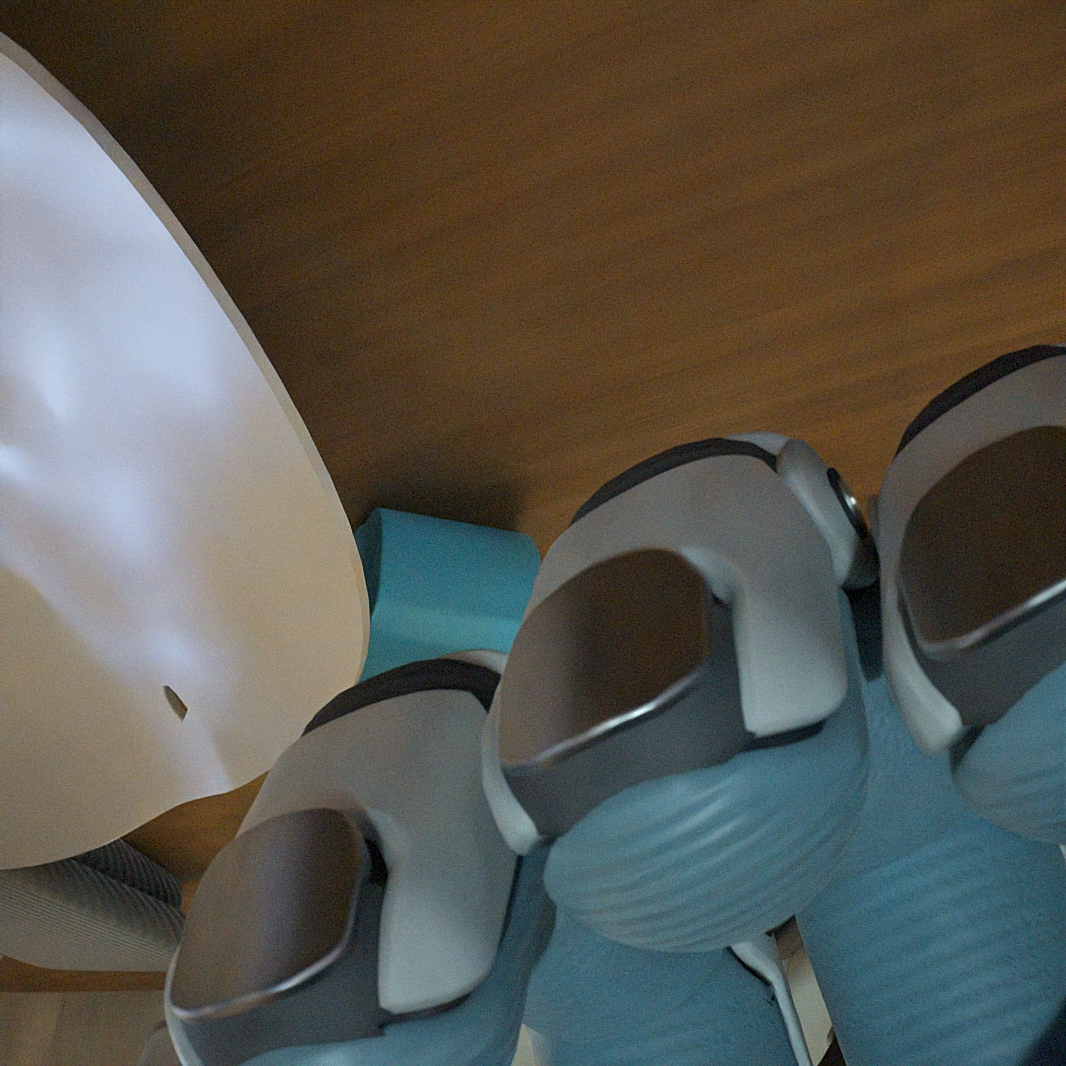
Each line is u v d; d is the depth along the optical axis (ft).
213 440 0.433
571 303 0.497
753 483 0.198
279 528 0.449
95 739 0.642
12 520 0.577
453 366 0.532
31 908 1.015
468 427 0.568
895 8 0.372
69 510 0.534
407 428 0.570
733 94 0.406
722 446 0.217
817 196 0.442
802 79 0.399
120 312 0.411
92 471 0.499
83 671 0.624
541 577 0.205
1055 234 0.448
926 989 0.248
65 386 0.467
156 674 0.577
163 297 0.392
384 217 0.461
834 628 0.175
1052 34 0.373
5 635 0.641
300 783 0.195
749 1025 0.262
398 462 0.593
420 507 0.624
